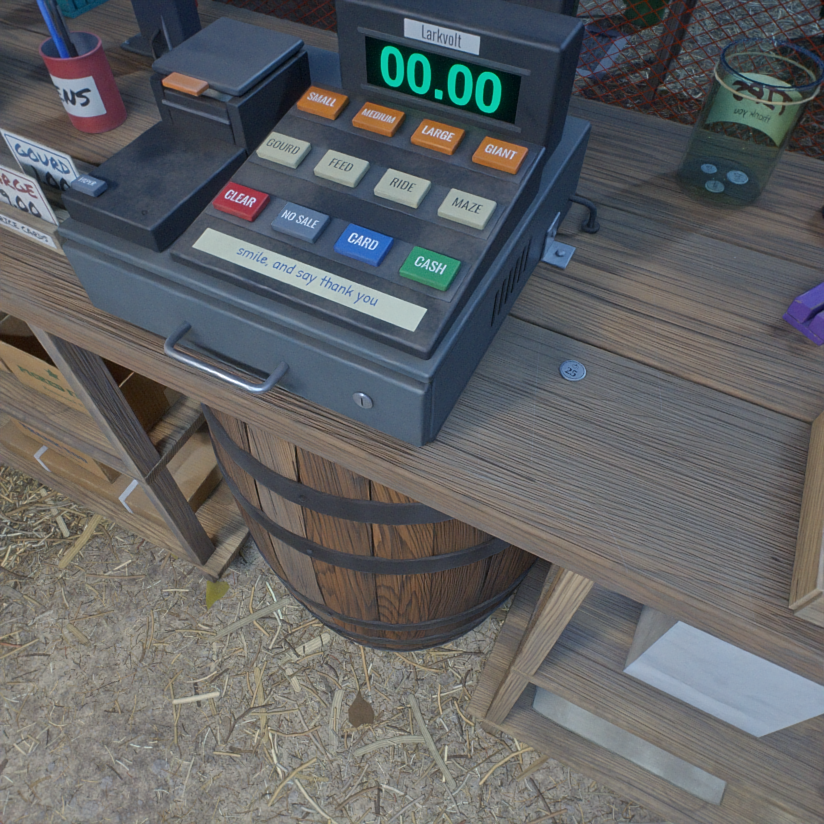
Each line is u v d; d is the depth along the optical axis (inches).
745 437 21.73
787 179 30.16
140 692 50.81
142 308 22.39
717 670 28.70
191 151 22.22
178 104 22.41
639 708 33.31
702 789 43.72
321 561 34.84
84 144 31.10
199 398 23.93
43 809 46.20
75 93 29.97
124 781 47.27
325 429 21.71
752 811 43.27
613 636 35.42
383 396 19.37
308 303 18.96
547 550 20.14
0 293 25.36
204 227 20.59
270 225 20.43
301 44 23.10
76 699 50.46
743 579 18.84
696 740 32.48
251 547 57.96
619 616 36.06
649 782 44.18
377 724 49.68
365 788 47.20
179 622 54.01
